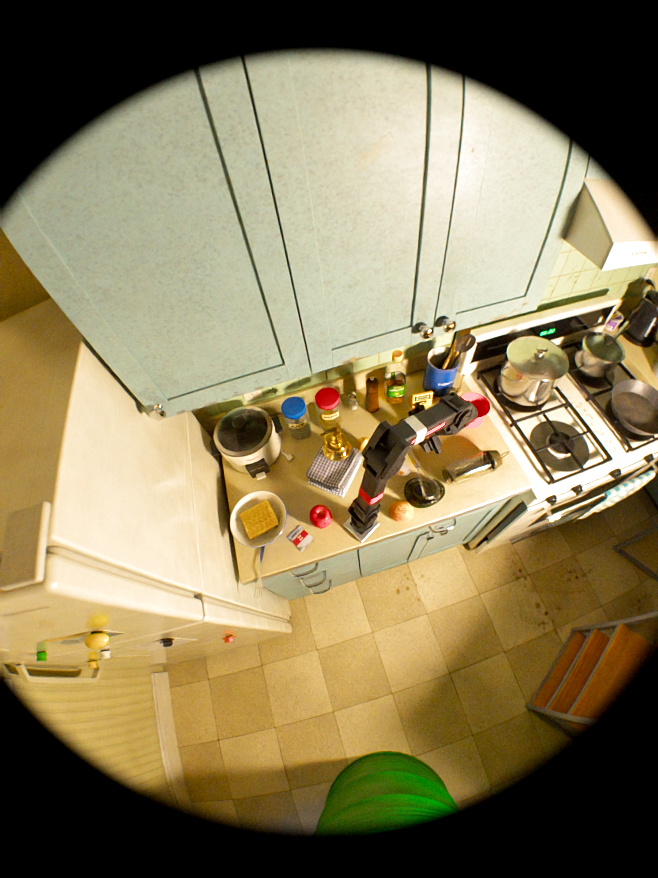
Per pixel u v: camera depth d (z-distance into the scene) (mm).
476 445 1222
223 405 1307
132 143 385
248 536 1113
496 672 1561
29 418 533
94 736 1088
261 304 655
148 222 478
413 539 1405
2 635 521
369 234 594
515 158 524
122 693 1366
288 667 1705
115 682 1353
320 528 1117
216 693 1673
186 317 632
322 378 1335
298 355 779
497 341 1285
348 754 1466
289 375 823
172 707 1653
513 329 1251
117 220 461
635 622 1120
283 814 1338
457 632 1686
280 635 1651
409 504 1115
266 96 380
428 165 506
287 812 1343
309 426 1288
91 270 507
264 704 1625
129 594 538
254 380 805
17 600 387
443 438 1254
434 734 1463
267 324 697
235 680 1698
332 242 589
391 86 402
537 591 1723
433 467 1200
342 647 1725
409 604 1790
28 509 422
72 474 492
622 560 1719
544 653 1566
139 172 419
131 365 673
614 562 1723
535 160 531
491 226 635
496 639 1639
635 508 1849
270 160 450
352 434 1314
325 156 470
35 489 455
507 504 1336
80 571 444
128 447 691
